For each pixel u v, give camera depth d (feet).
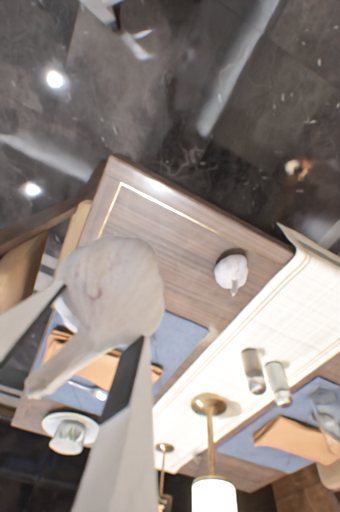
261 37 2.781
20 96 3.190
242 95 3.066
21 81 3.107
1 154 3.570
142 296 0.354
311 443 2.277
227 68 2.937
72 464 6.829
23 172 3.686
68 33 2.847
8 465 6.240
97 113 3.245
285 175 3.521
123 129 3.325
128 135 3.360
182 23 2.755
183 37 2.815
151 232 1.345
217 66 2.933
